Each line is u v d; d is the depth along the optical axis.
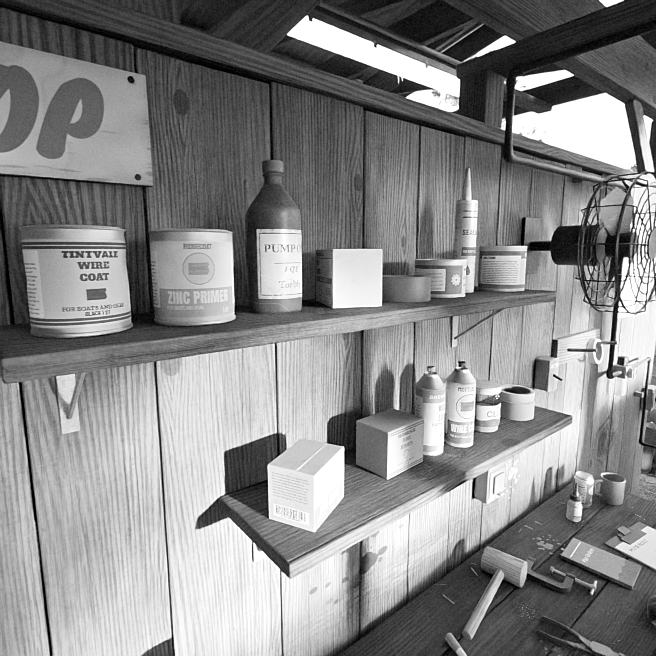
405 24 1.998
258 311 0.688
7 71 0.558
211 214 0.762
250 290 0.696
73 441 0.667
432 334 1.187
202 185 0.746
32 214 0.602
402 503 0.810
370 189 0.985
